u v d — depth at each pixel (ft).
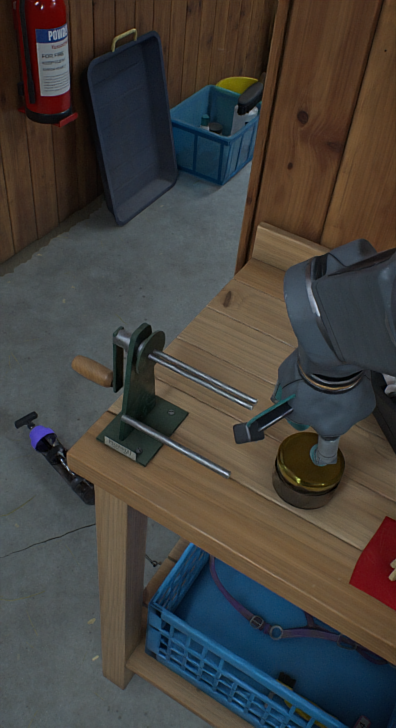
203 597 4.928
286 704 4.433
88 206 9.245
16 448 6.368
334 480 2.694
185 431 3.036
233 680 4.089
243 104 9.744
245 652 4.677
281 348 3.465
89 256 8.498
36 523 5.839
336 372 1.752
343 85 3.155
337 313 1.257
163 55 9.279
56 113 7.022
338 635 4.713
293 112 3.370
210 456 2.951
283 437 3.059
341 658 4.704
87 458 2.889
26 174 7.850
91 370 2.936
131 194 9.329
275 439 3.054
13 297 7.843
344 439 3.081
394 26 2.887
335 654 4.720
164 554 5.737
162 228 9.052
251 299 3.717
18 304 7.766
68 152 8.367
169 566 5.103
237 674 4.569
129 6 8.161
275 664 4.637
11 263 8.262
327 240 3.716
